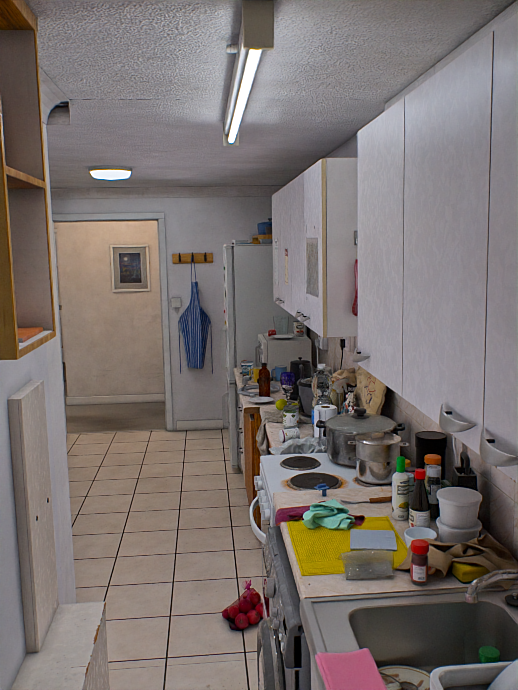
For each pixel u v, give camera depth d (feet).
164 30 5.796
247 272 16.826
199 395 21.700
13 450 6.450
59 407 8.625
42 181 5.400
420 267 5.053
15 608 6.431
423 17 5.578
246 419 14.288
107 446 20.187
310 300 10.331
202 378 21.632
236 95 7.534
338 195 9.106
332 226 9.156
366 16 5.553
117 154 13.309
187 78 7.440
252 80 6.868
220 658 9.668
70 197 20.478
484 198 3.873
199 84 7.727
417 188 5.063
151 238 25.050
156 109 9.070
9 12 4.915
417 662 5.334
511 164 3.524
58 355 8.666
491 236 3.796
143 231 24.989
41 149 5.449
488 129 3.790
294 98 8.569
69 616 7.407
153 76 7.334
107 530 14.152
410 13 5.500
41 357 7.767
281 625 5.808
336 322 9.345
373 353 6.555
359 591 5.475
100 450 19.799
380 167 6.081
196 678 9.231
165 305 21.158
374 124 6.239
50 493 7.428
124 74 7.231
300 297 11.392
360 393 10.149
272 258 16.833
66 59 6.605
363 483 8.126
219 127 10.520
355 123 10.418
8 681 6.141
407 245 5.356
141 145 12.195
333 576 5.731
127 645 10.032
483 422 4.001
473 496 6.065
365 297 6.806
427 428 8.237
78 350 25.381
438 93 4.557
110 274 25.098
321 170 9.046
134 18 5.471
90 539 13.729
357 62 6.941
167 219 20.844
